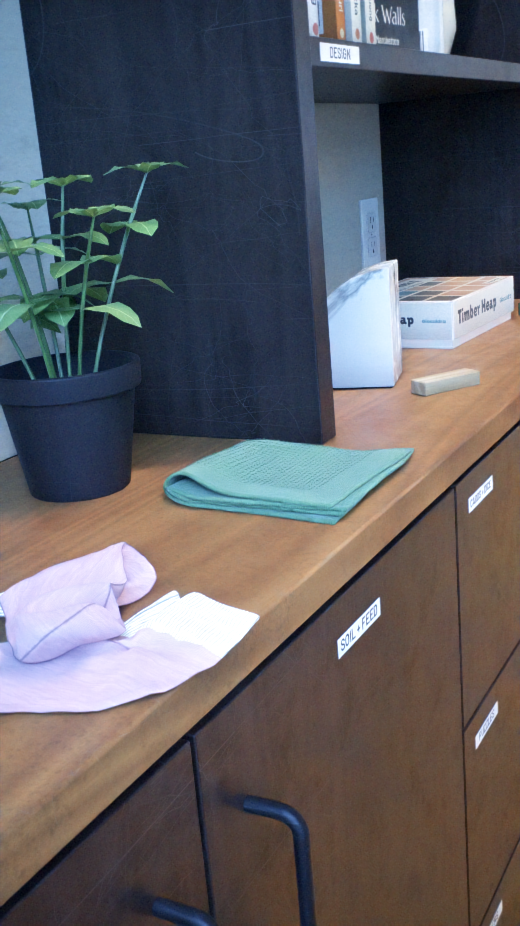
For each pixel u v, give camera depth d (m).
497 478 1.019
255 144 0.886
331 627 0.691
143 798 0.507
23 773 0.459
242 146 0.892
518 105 1.599
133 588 0.645
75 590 0.578
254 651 0.594
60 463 0.821
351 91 1.297
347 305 1.120
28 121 0.982
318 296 0.911
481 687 1.015
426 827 0.893
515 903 1.194
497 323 1.463
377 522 0.746
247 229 0.913
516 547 1.099
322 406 0.932
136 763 0.496
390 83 1.208
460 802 0.977
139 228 0.817
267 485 0.797
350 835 0.743
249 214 0.908
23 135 0.977
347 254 1.635
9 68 0.956
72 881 0.461
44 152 0.994
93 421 0.813
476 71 1.269
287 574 0.653
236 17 0.862
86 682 0.531
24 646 0.540
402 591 0.805
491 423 0.982
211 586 0.645
